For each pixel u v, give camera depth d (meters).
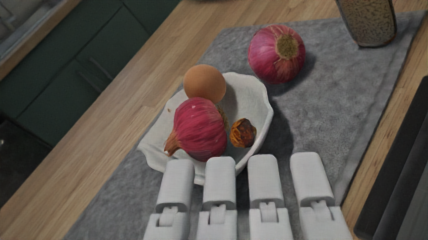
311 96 0.348
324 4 0.447
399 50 0.325
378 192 0.195
